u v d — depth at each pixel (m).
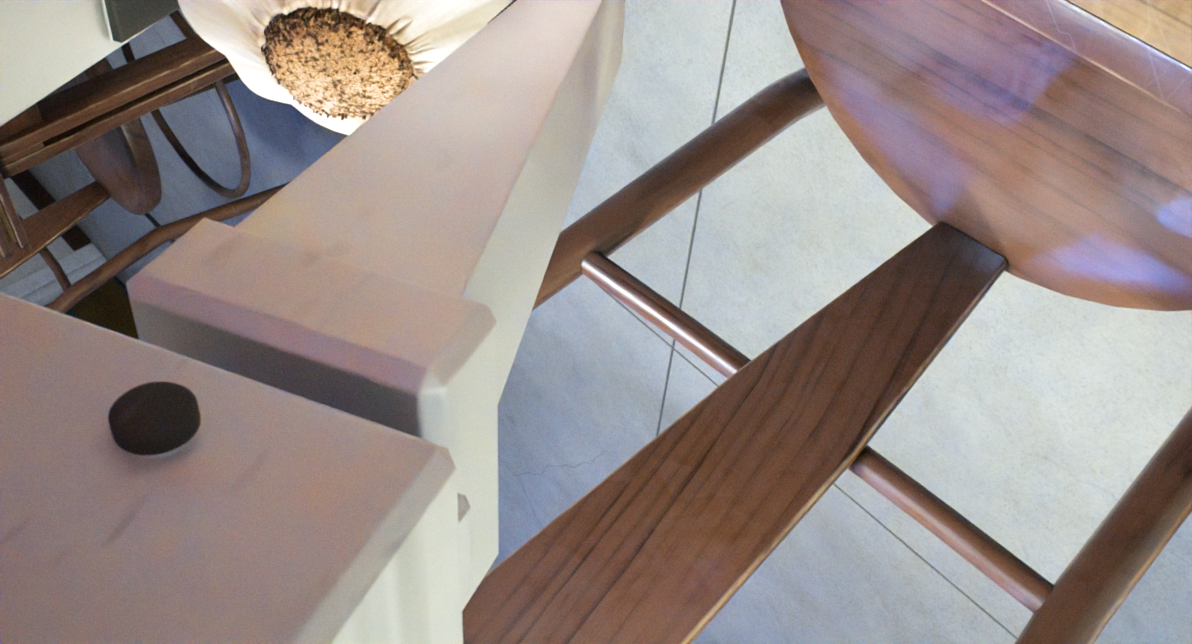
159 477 0.083
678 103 1.641
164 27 2.989
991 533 1.605
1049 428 1.429
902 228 1.444
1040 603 0.591
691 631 0.610
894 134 0.746
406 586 0.084
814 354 0.701
